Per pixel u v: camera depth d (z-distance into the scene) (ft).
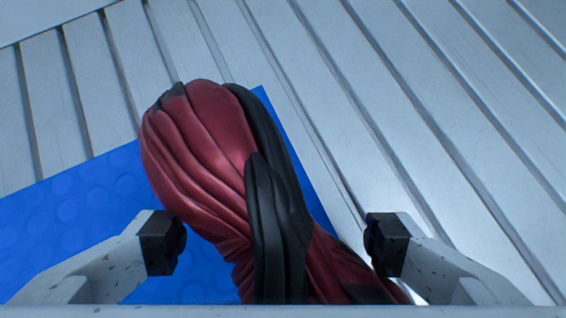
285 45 0.912
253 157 0.310
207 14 0.974
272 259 0.274
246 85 0.873
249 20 1.003
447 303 0.248
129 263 0.264
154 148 0.345
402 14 0.921
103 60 0.939
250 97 0.374
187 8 0.988
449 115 0.800
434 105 0.812
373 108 0.821
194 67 0.907
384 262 0.287
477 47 0.864
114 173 0.794
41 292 0.198
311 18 0.940
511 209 0.709
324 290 0.259
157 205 0.757
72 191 0.785
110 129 0.855
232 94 0.365
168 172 0.315
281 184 0.307
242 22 0.953
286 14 0.952
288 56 0.897
